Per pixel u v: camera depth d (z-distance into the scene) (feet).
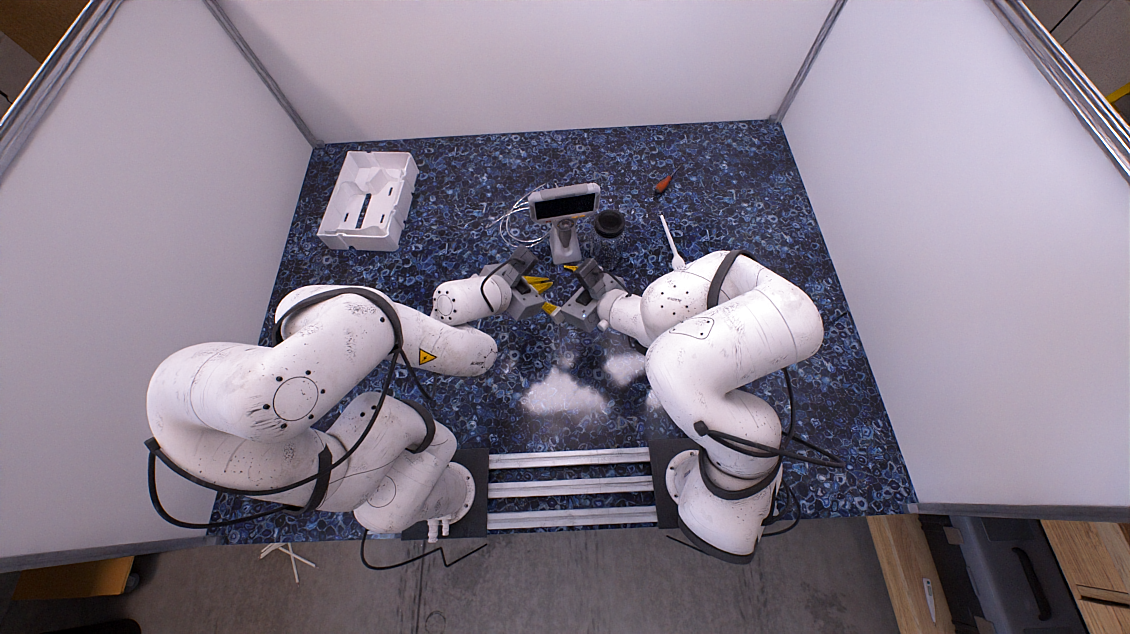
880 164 2.969
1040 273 1.991
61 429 2.041
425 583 4.720
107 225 2.303
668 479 2.749
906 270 2.792
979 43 2.217
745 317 1.229
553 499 2.859
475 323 3.429
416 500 1.904
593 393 3.158
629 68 3.718
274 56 3.468
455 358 1.981
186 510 2.694
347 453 1.449
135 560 4.894
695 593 4.603
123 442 2.331
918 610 3.811
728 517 1.466
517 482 2.820
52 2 4.632
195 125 2.907
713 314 1.288
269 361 1.108
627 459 2.859
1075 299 1.855
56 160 2.073
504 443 3.024
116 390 2.309
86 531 2.123
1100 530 2.290
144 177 2.526
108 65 2.339
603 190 3.968
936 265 2.561
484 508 2.739
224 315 3.086
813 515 2.768
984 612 3.444
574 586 4.666
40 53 5.147
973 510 2.342
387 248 3.708
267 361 1.106
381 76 3.682
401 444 1.728
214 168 3.056
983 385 2.302
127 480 2.340
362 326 1.352
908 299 2.788
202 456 1.247
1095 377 1.795
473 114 4.095
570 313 2.570
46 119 2.036
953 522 3.721
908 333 2.802
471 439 3.043
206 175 2.983
